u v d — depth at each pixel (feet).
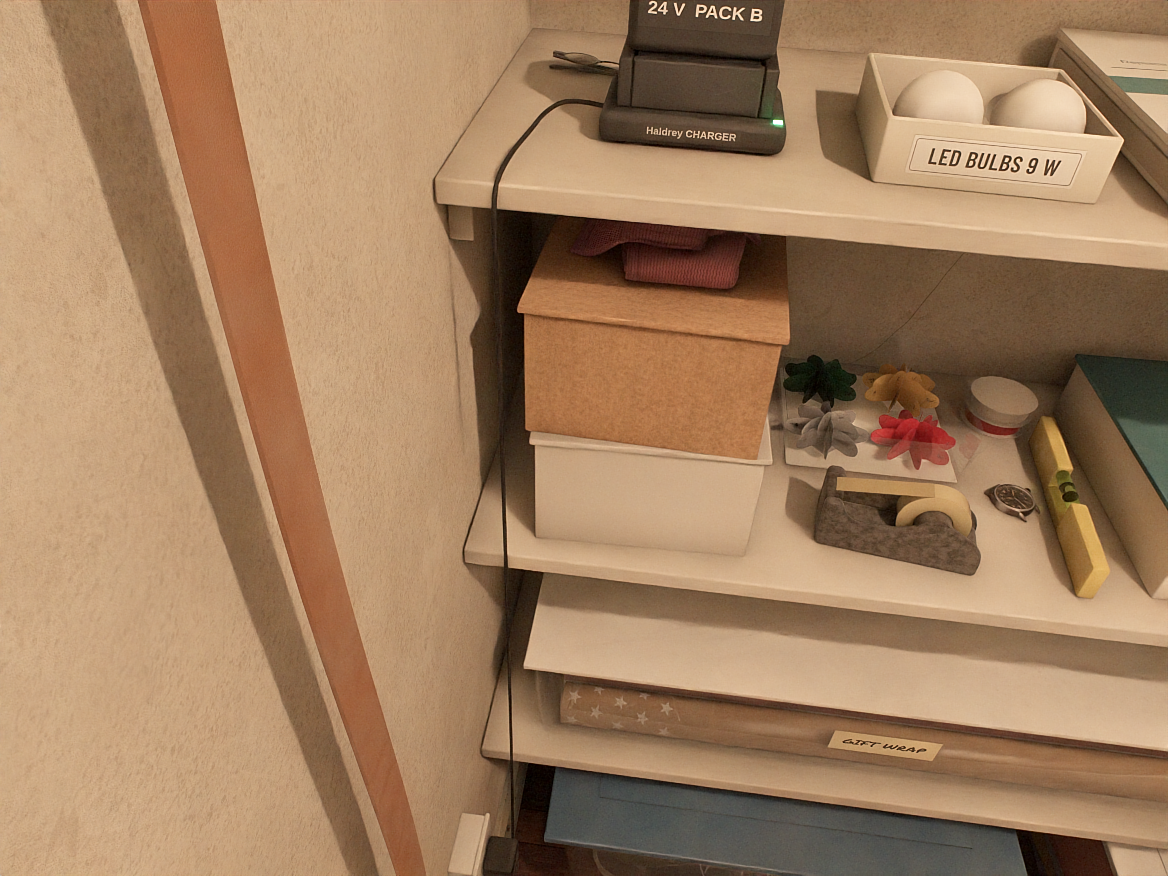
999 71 2.181
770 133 1.973
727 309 2.166
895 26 2.672
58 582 0.801
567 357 2.226
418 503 2.058
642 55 1.973
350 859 1.825
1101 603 2.551
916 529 2.561
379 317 1.626
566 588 3.369
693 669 3.104
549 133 2.081
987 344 3.352
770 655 3.166
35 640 0.779
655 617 3.278
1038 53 2.672
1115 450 2.827
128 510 0.898
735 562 2.616
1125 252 1.774
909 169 1.901
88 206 0.785
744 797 3.674
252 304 0.832
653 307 2.158
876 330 3.372
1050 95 1.851
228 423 1.090
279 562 1.293
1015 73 2.178
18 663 0.760
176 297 0.943
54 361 0.764
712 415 2.273
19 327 0.717
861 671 3.128
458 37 1.958
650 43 1.929
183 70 0.671
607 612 3.287
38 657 0.785
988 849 3.551
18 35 0.682
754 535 2.707
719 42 1.910
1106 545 2.738
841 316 3.351
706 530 2.572
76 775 0.860
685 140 2.005
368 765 1.349
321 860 1.637
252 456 1.166
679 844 3.513
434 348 2.048
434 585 2.318
